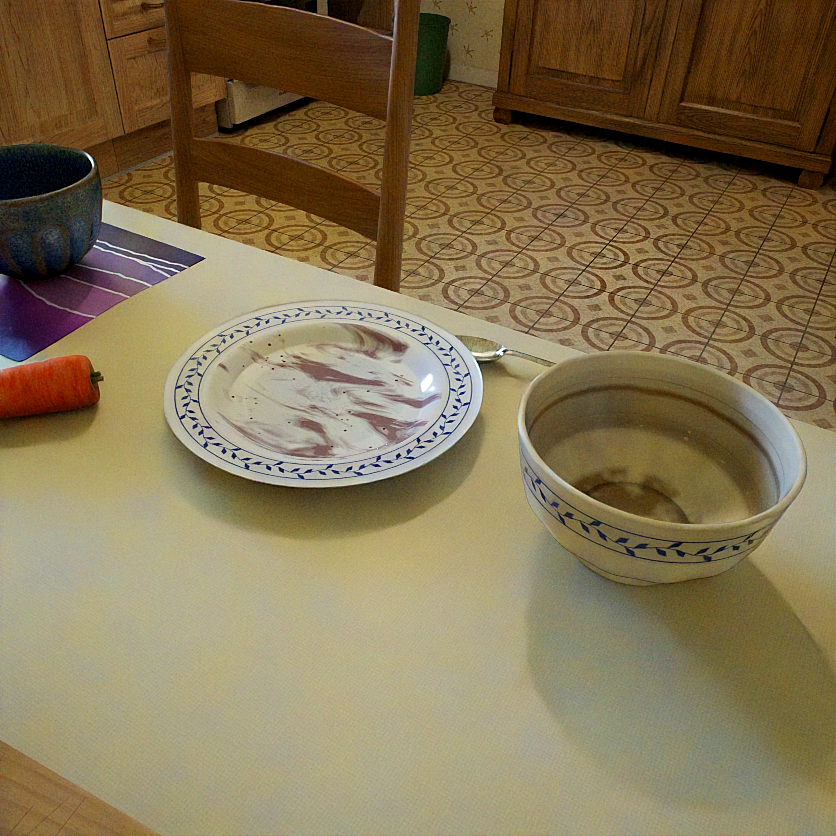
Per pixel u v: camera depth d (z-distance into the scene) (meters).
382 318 0.553
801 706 0.344
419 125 3.210
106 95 2.479
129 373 0.522
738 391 0.406
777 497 0.369
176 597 0.380
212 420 0.461
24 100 2.251
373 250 2.327
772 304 2.149
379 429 0.475
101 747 0.320
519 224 2.499
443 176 2.792
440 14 3.602
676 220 2.560
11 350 0.537
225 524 0.418
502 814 0.304
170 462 0.455
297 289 0.616
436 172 2.819
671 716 0.339
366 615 0.375
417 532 0.418
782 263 2.343
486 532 0.420
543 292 2.161
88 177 0.577
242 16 0.930
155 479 0.444
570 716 0.337
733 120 2.804
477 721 0.334
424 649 0.361
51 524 0.414
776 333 2.031
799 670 0.359
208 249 0.664
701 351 1.954
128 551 0.402
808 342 2.002
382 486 0.445
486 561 0.404
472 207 2.590
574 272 2.258
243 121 3.023
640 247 2.398
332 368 0.523
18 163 0.627
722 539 0.329
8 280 0.610
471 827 0.300
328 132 3.111
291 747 0.322
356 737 0.327
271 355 0.531
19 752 0.300
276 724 0.330
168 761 0.316
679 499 0.424
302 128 3.138
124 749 0.320
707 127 2.859
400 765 0.318
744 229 2.522
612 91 2.961
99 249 0.656
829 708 0.344
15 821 0.279
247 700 0.338
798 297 2.184
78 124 2.430
